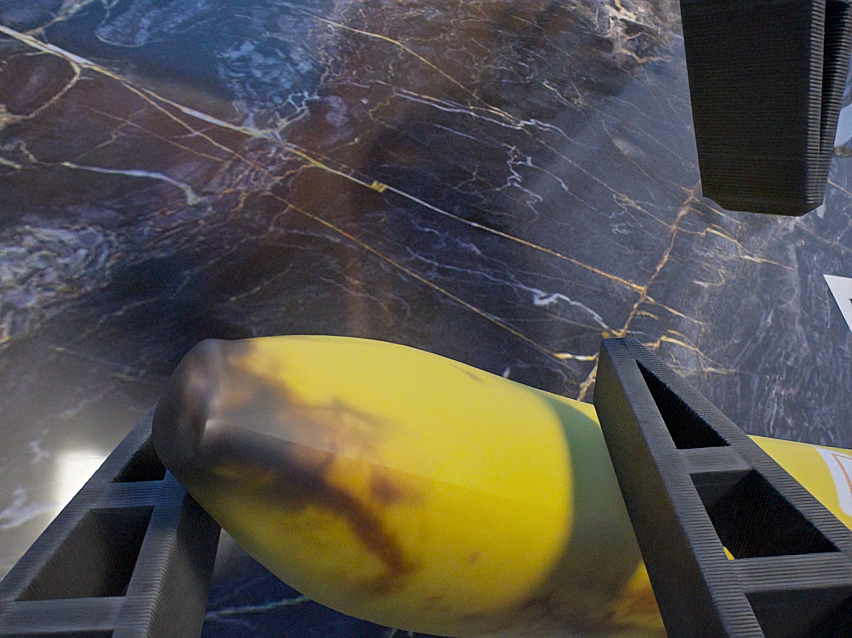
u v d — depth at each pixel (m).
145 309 0.152
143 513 0.078
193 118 0.184
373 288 0.184
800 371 0.258
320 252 0.182
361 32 0.234
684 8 0.079
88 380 0.140
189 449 0.066
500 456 0.084
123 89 0.178
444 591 0.082
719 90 0.080
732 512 0.082
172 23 0.196
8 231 0.147
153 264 0.158
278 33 0.215
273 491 0.070
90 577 0.079
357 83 0.220
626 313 0.227
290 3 0.224
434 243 0.202
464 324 0.193
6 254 0.144
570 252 0.229
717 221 0.281
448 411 0.082
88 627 0.066
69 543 0.075
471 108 0.241
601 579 0.095
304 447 0.070
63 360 0.139
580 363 0.206
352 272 0.183
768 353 0.253
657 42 0.335
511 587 0.087
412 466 0.075
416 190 0.209
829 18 0.076
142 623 0.065
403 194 0.206
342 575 0.077
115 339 0.146
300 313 0.170
